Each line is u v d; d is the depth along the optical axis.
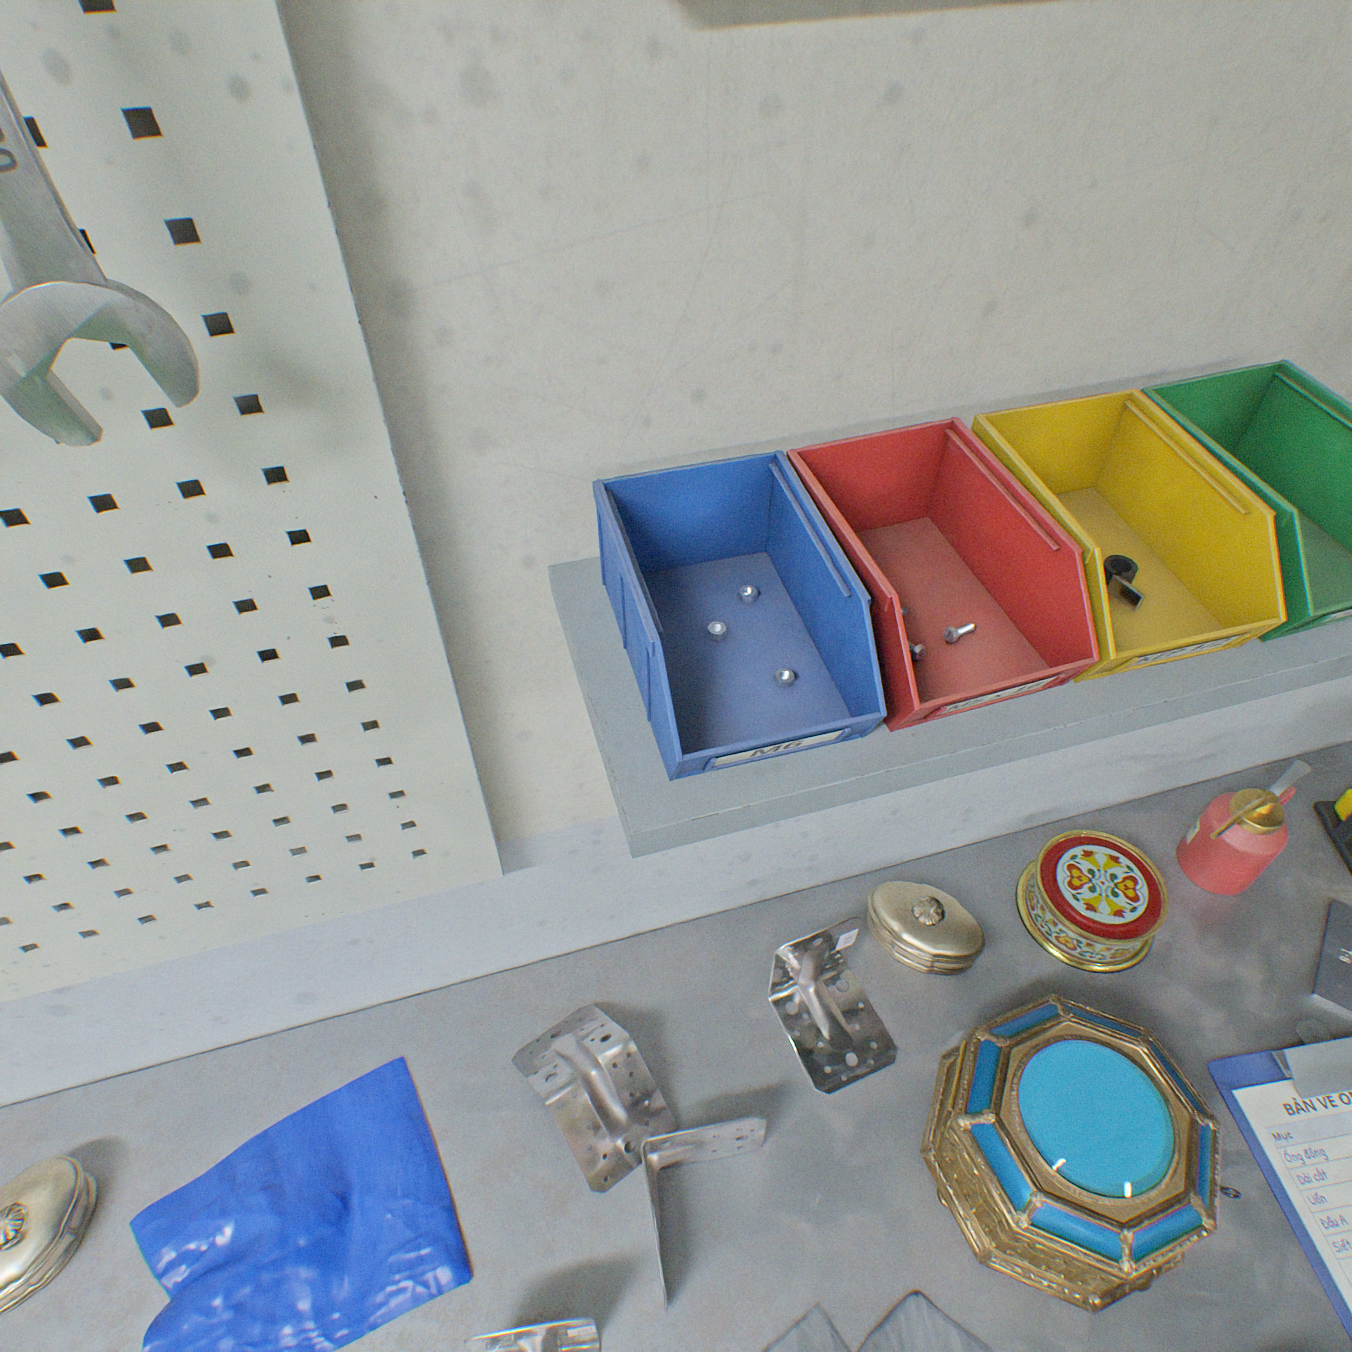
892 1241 0.784
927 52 0.426
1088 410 0.573
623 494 0.519
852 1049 0.886
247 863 0.706
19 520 0.463
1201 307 0.581
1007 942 0.961
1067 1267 0.720
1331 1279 0.764
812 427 0.561
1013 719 0.498
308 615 0.515
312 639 0.528
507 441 0.509
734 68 0.408
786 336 0.511
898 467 0.564
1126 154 0.491
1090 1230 0.694
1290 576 0.507
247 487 0.449
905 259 0.498
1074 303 0.551
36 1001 0.756
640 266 0.460
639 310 0.476
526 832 0.782
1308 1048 0.871
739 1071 0.875
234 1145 0.831
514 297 0.453
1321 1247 0.778
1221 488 0.517
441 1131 0.839
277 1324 0.734
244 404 0.453
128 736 0.540
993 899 0.993
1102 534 0.592
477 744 0.683
